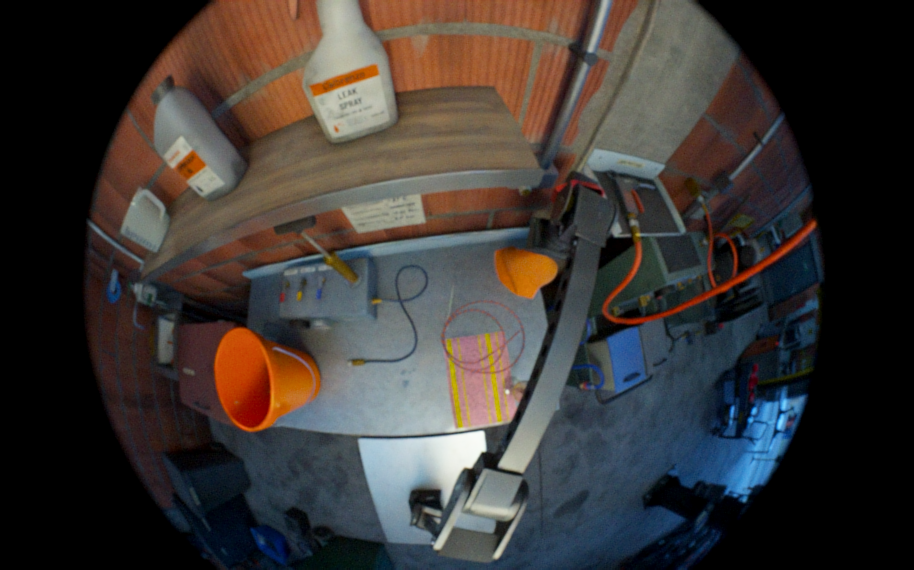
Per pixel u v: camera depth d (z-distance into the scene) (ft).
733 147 0.768
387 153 0.730
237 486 2.627
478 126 0.780
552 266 1.789
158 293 1.989
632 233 1.262
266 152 0.799
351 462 4.014
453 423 1.937
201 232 0.662
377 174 0.697
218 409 1.706
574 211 0.805
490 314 2.269
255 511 2.790
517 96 0.995
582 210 0.786
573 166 1.573
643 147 1.195
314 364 2.022
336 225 1.975
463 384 2.047
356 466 3.986
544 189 1.878
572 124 1.173
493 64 0.797
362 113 0.656
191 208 0.734
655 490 3.053
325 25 0.296
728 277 1.598
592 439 4.139
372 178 0.691
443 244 2.433
